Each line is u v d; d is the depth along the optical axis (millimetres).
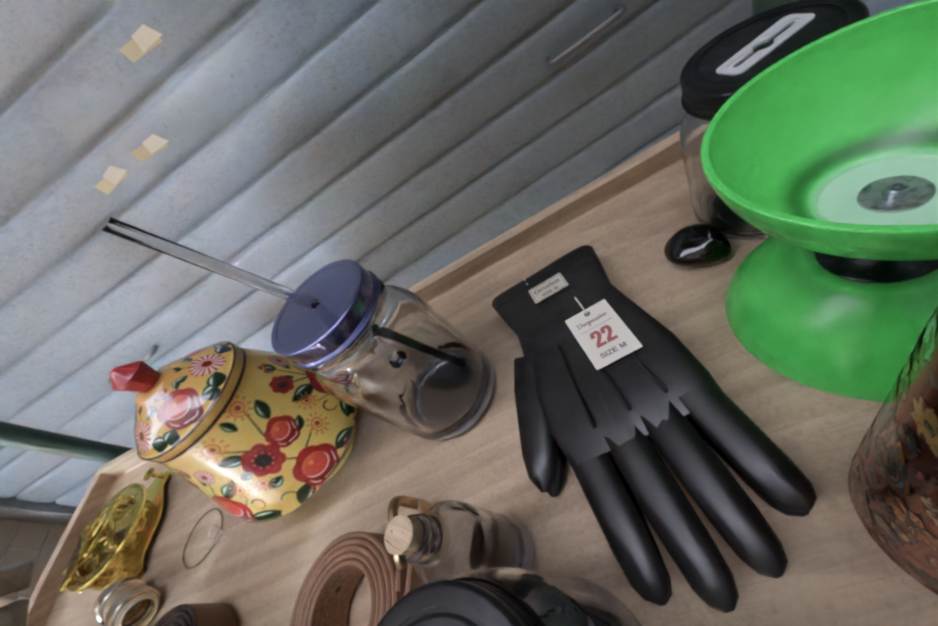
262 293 763
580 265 294
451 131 646
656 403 210
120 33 473
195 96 529
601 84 659
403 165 664
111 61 487
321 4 499
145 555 407
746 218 144
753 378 218
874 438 128
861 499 156
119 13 464
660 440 201
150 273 678
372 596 223
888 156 167
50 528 1039
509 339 325
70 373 775
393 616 133
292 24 504
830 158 176
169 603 350
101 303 696
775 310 202
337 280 231
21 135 514
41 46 465
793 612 164
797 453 191
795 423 198
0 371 736
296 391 295
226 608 304
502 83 617
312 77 547
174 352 807
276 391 286
